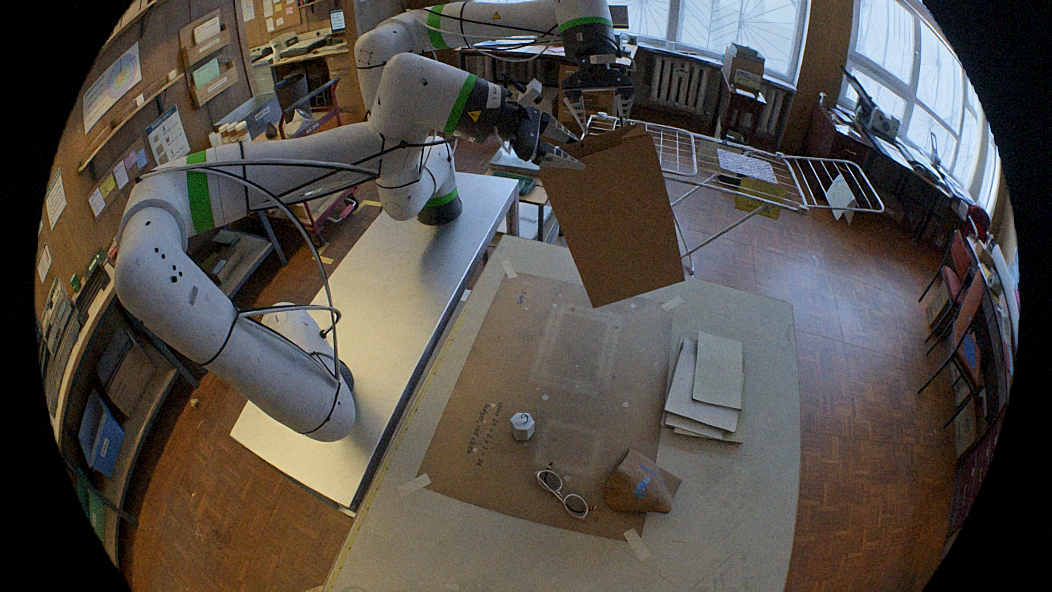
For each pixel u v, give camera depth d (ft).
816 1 6.757
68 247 2.881
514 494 2.429
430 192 3.516
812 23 7.419
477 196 4.432
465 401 2.883
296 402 1.698
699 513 2.271
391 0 10.248
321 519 4.311
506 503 2.387
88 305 2.979
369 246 3.920
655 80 11.121
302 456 2.471
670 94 11.315
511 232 5.124
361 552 2.100
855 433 4.822
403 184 3.137
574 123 10.473
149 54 3.481
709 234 7.985
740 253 7.616
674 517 2.272
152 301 0.943
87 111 2.252
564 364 3.089
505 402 2.880
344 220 8.373
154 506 3.704
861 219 8.799
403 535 2.211
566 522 2.296
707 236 7.940
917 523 3.215
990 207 5.995
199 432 4.891
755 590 1.816
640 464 2.404
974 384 3.382
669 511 2.155
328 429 1.943
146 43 3.191
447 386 2.966
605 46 2.070
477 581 2.030
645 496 2.205
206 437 4.856
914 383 5.216
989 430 2.407
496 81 12.379
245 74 6.514
